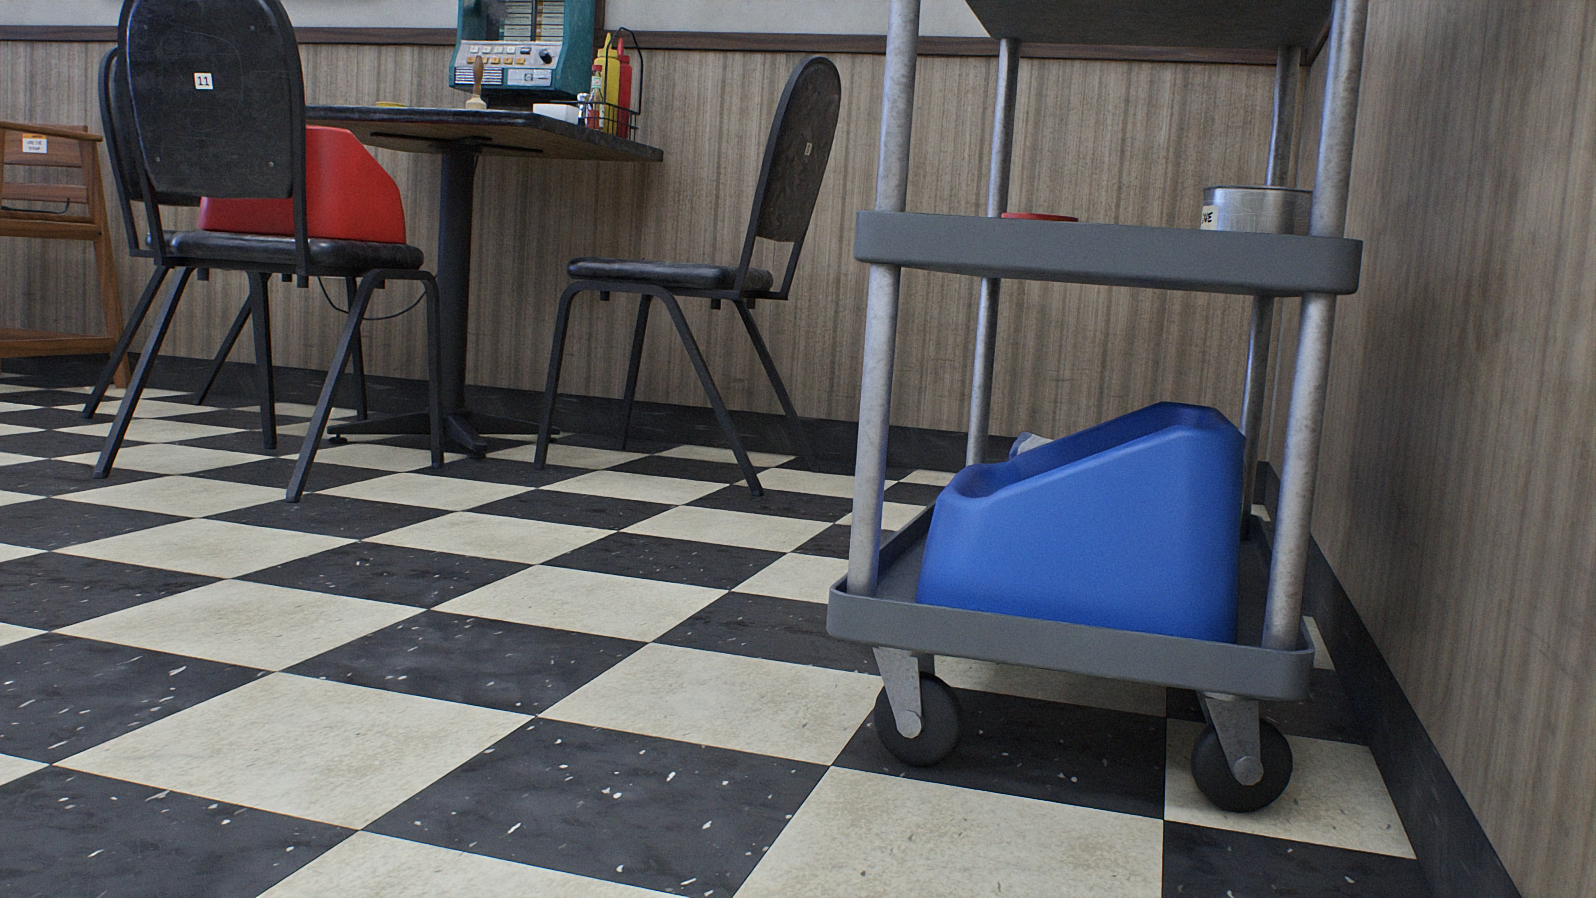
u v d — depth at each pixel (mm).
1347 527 1736
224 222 2513
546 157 3445
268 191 2353
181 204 3351
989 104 3177
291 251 2422
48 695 1289
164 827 1021
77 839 988
